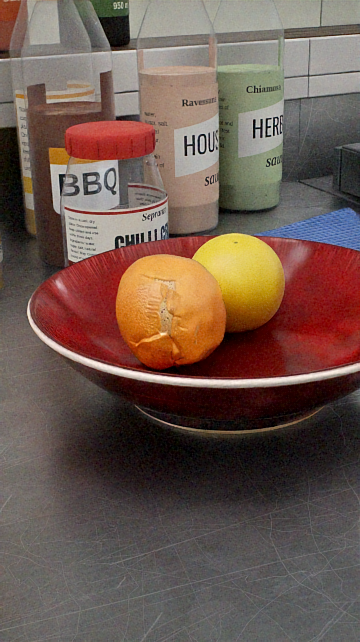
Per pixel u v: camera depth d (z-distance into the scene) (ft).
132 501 1.403
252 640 1.112
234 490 1.425
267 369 1.740
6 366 1.883
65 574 1.241
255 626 1.135
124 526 1.342
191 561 1.261
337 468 1.479
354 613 1.153
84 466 1.504
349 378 1.417
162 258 1.687
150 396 1.442
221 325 1.693
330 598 1.181
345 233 2.586
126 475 1.474
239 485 1.438
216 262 1.790
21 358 1.919
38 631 1.137
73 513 1.377
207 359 1.793
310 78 3.175
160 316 1.624
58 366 1.877
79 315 1.811
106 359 1.728
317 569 1.237
